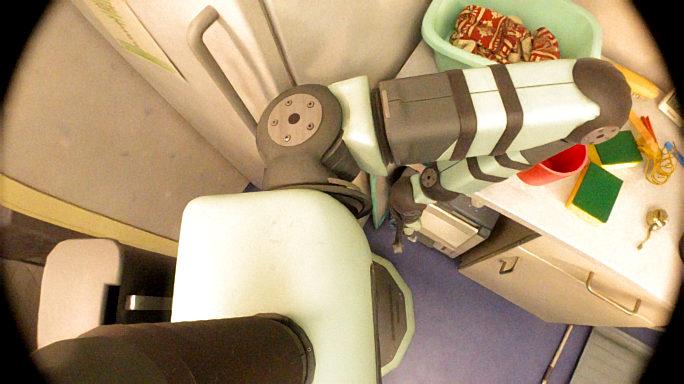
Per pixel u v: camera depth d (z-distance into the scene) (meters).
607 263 0.491
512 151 0.317
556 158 0.540
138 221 1.048
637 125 0.538
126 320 0.218
